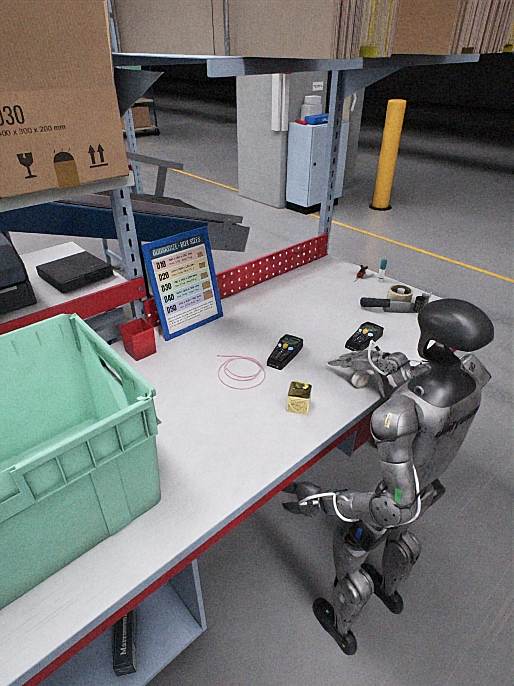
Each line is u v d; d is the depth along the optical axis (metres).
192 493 0.981
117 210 1.279
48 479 0.707
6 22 0.780
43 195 0.993
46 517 0.744
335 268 1.948
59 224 1.726
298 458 1.063
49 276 1.356
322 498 1.079
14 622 0.764
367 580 1.320
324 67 0.928
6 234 2.722
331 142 1.767
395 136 4.951
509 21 0.951
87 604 0.788
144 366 1.364
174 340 1.482
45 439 1.101
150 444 0.840
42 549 0.775
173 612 1.233
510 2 0.924
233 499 0.968
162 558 0.858
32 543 0.751
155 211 2.007
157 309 1.429
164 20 0.909
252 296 1.736
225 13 0.761
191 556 0.916
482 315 0.822
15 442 1.049
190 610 1.221
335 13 0.631
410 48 0.904
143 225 1.977
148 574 0.832
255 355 1.411
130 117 2.922
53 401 1.075
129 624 1.162
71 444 0.693
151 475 0.889
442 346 0.942
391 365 1.154
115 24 1.022
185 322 1.515
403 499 0.888
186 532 0.903
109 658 1.141
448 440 0.958
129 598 0.816
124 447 0.788
